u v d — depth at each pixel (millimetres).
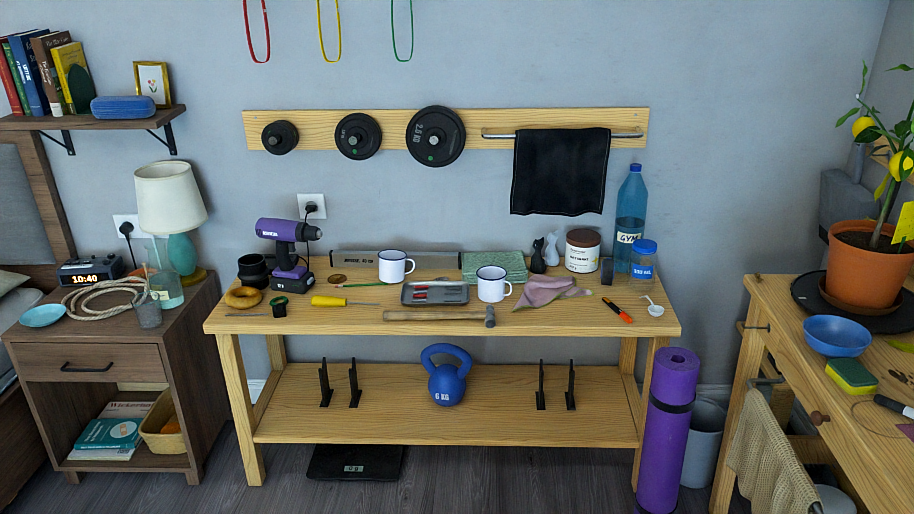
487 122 1991
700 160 2038
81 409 2245
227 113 2032
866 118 1403
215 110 2029
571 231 2097
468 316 1839
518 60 1925
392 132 2017
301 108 2015
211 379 2215
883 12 1830
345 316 1880
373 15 1886
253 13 1897
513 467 2206
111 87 2011
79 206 2195
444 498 2095
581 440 2025
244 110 2014
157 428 2236
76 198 2182
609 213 2128
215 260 2266
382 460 2213
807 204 2088
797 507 1309
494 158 2061
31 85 1872
